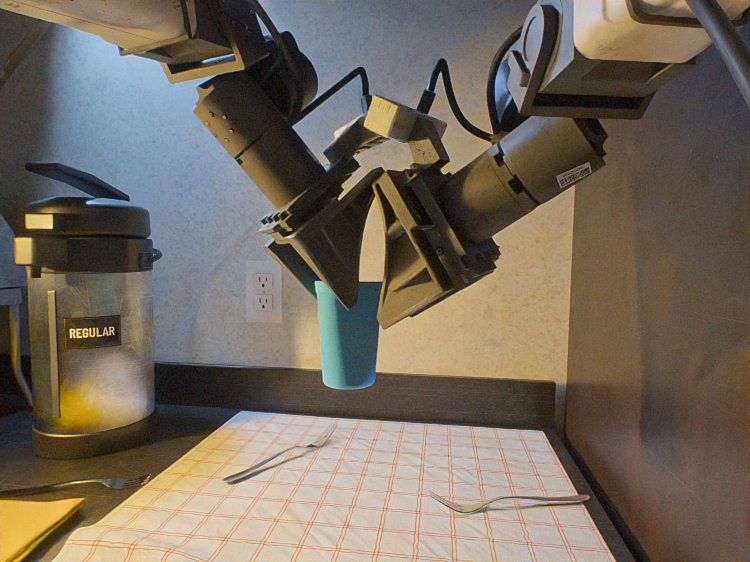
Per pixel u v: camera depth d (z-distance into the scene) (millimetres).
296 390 855
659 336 465
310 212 408
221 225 868
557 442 740
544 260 794
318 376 848
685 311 417
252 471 620
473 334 819
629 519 528
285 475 621
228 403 875
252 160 387
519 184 331
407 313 372
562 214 785
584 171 311
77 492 574
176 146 869
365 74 431
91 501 554
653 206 485
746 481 330
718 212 370
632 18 200
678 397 426
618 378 570
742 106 343
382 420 825
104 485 591
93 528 486
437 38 792
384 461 665
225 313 879
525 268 799
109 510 536
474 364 823
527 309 804
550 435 768
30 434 746
